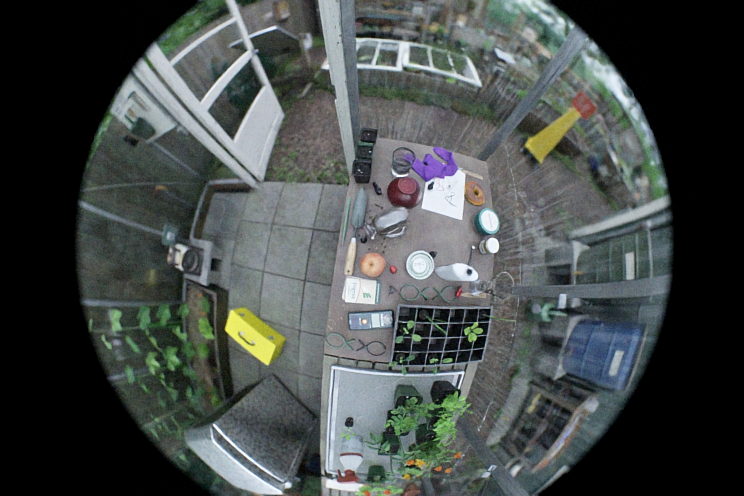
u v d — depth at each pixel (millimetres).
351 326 569
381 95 1785
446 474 903
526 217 1541
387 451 404
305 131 1657
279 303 1351
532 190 1611
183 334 854
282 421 811
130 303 449
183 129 527
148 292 755
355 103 604
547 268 1445
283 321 1325
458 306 560
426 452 345
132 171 448
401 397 460
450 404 383
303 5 1161
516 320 1351
